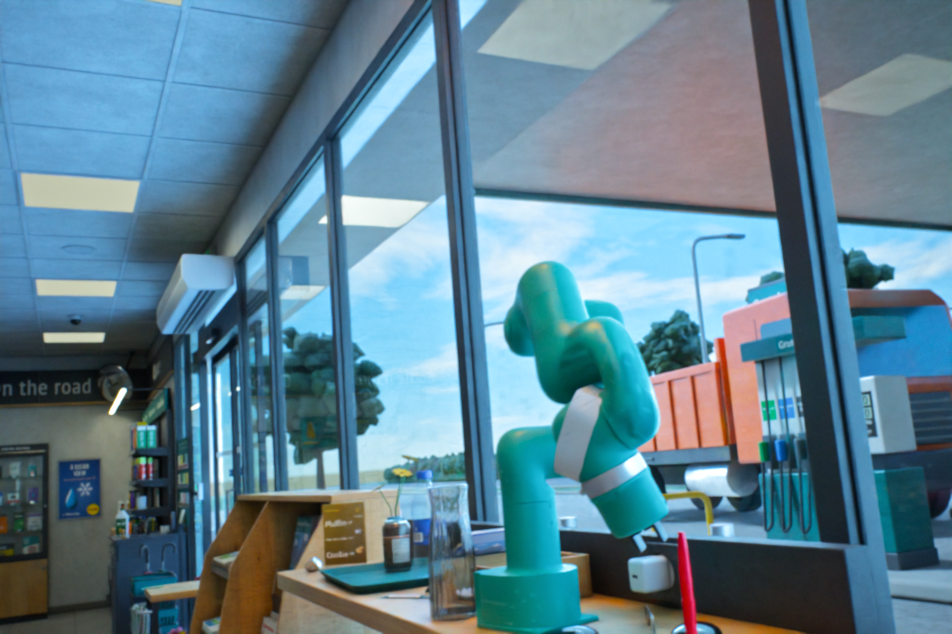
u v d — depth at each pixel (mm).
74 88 3465
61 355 9983
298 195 3845
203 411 6298
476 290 2151
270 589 3073
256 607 3042
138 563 6758
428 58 2757
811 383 1126
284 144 3848
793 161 1154
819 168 1165
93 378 10073
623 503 960
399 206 5668
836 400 1103
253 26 3097
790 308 1159
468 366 2105
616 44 3653
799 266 1145
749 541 1140
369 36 2767
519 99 4133
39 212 4940
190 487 6248
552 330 1044
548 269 1099
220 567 3446
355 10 2901
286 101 3734
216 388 6382
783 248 1170
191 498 6238
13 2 2833
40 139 3933
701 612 1215
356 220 5908
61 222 5151
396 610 1446
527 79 3923
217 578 3602
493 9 3294
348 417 3084
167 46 3191
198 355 6371
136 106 3671
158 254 6020
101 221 5190
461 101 2228
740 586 1144
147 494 10047
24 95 3492
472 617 1325
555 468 992
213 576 3596
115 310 7770
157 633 3529
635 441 948
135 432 8067
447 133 2202
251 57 3323
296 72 3474
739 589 1146
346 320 3144
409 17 2447
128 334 9013
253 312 4803
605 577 1431
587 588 1430
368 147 4596
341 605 1670
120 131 3913
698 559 1220
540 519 1220
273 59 3352
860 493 1093
